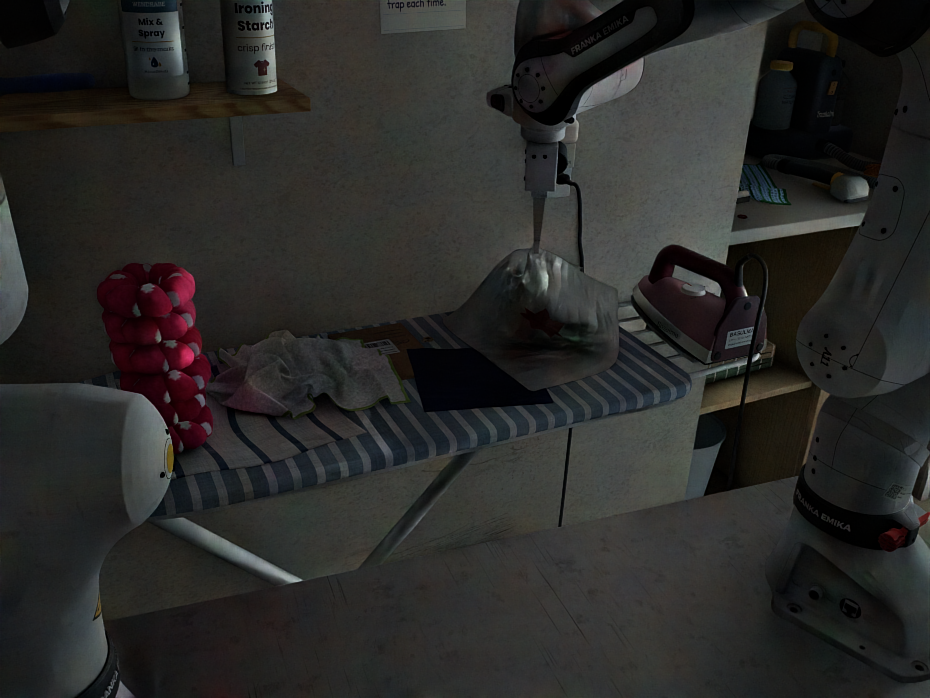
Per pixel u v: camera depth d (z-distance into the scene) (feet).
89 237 4.115
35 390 1.968
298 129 4.334
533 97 3.404
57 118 3.401
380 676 2.898
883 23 2.392
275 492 3.527
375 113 4.472
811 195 7.053
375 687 2.856
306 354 4.281
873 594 2.995
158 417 2.053
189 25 3.921
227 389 4.027
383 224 4.753
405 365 4.379
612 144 5.183
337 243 4.682
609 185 5.298
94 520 1.931
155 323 3.369
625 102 5.100
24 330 4.162
